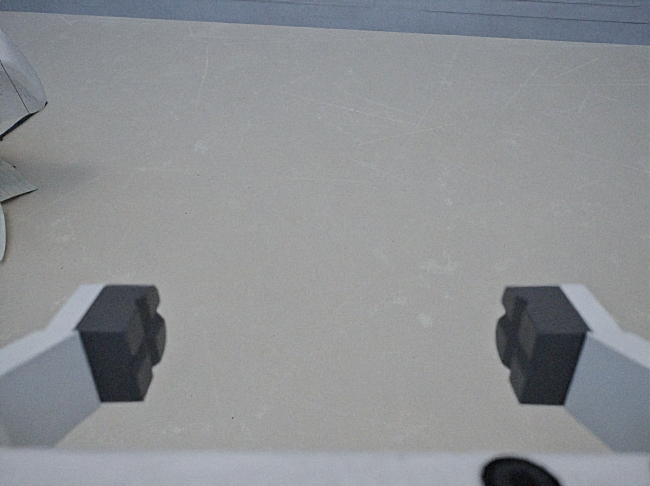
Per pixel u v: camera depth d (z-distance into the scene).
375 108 0.630
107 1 1.277
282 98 0.650
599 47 0.740
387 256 0.455
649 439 0.078
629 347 0.080
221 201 0.511
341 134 0.591
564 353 0.087
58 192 0.524
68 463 0.053
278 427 0.346
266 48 0.751
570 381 0.090
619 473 0.051
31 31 0.803
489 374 0.372
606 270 0.441
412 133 0.591
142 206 0.507
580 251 0.457
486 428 0.344
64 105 0.644
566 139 0.579
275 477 0.051
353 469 0.052
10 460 0.054
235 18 1.249
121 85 0.678
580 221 0.484
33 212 0.503
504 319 0.103
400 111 0.625
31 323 0.409
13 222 0.493
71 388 0.088
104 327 0.087
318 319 0.408
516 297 0.095
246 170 0.546
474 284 0.432
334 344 0.392
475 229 0.478
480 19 1.147
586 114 0.615
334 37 0.774
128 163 0.557
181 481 0.051
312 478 0.051
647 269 0.441
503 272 0.441
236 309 0.416
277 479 0.051
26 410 0.081
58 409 0.086
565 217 0.488
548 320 0.087
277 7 1.211
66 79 0.692
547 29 1.137
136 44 0.765
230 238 0.474
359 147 0.573
